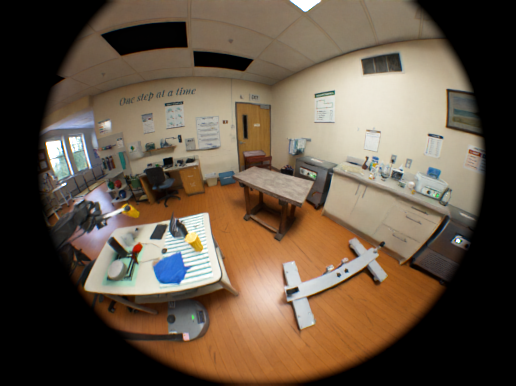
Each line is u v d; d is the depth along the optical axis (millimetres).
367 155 1199
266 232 1323
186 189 1955
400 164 763
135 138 1481
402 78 459
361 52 754
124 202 1376
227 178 2625
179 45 785
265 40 1019
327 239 1086
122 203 1321
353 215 1039
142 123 1500
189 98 1939
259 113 2955
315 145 2077
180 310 250
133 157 1463
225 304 450
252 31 829
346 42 730
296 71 1922
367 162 1200
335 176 1266
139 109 1369
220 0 323
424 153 450
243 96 2531
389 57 488
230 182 2698
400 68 421
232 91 2397
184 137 2144
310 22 594
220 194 2234
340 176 1198
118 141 1216
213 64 1522
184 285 239
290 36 900
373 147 1088
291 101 2380
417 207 365
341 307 308
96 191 1260
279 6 439
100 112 740
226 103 2425
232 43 1038
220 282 367
